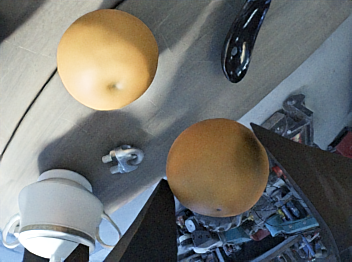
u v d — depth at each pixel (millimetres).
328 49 1192
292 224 1076
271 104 1356
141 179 243
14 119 149
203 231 1267
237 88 199
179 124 206
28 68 129
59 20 117
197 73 176
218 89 193
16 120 150
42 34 119
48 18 113
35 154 177
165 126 203
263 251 2507
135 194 259
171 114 196
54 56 132
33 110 151
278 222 1157
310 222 992
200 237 1260
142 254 81
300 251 1680
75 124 172
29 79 135
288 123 1279
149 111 187
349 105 1859
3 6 93
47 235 127
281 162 54
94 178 220
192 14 142
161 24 142
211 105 203
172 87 178
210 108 205
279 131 1249
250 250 2663
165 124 201
